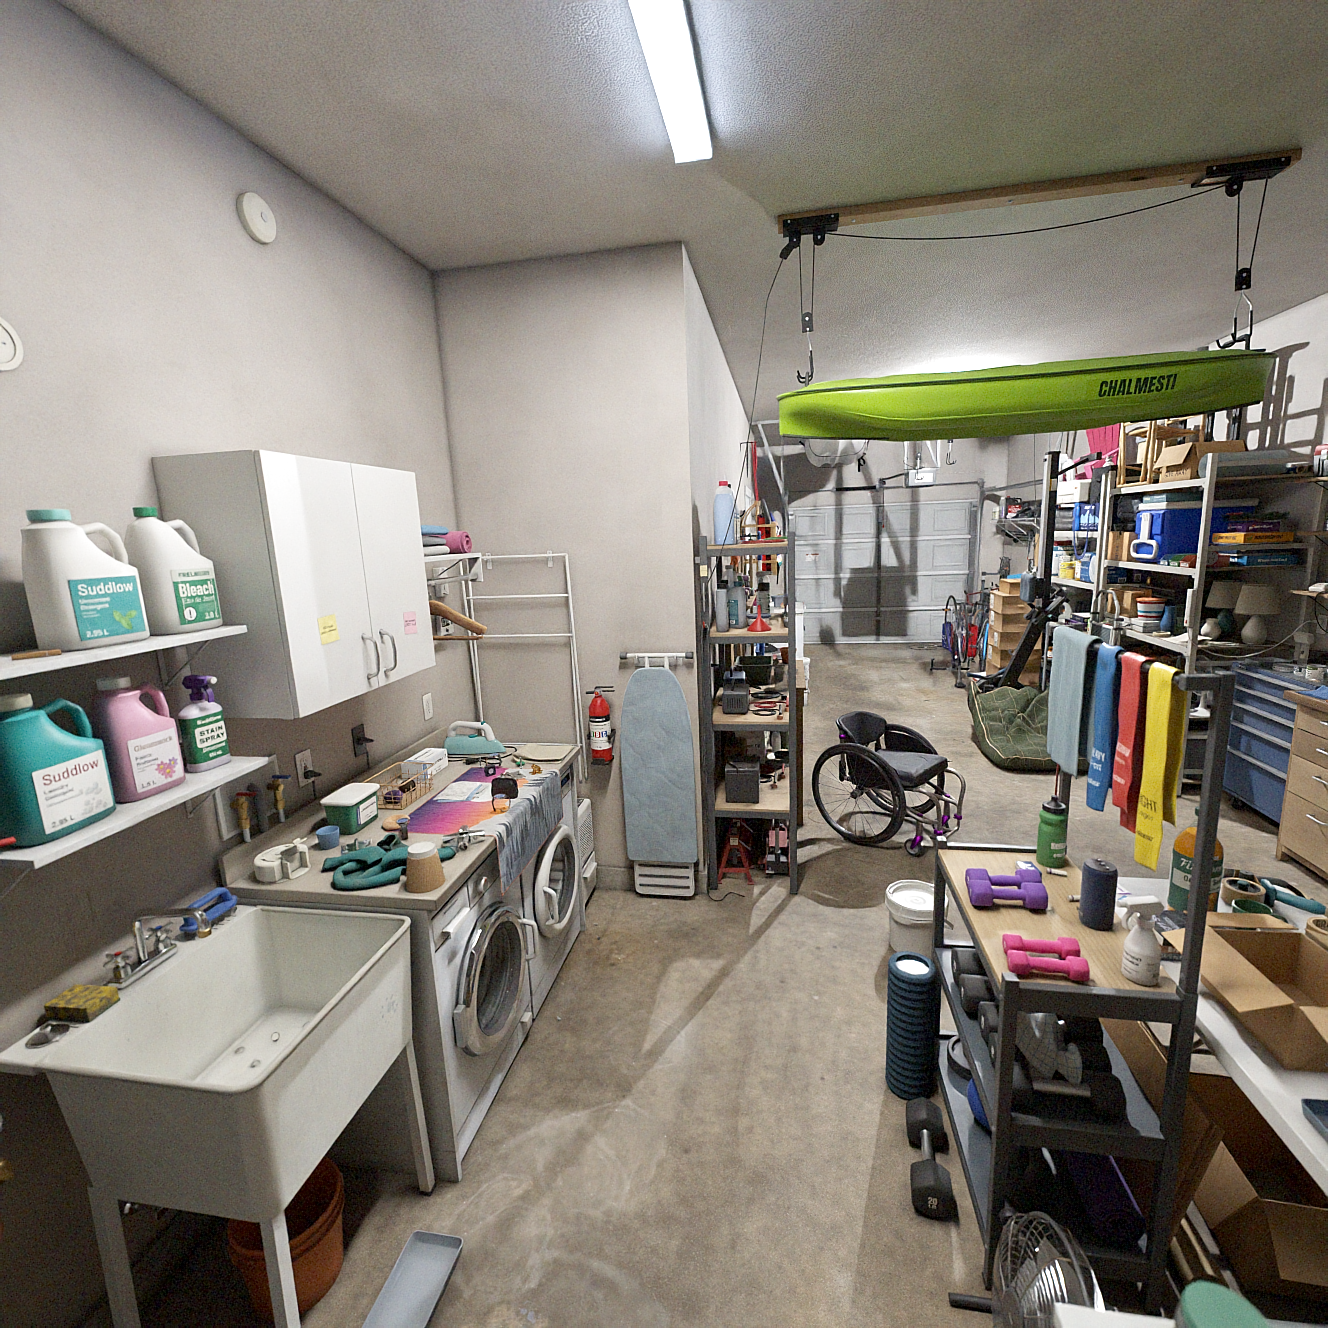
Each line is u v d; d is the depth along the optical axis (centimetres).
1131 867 352.8
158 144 174.4
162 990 158.6
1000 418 249.4
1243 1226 160.8
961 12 165.1
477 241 279.8
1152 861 141.6
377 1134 197.2
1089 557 562.3
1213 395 252.0
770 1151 200.8
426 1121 192.9
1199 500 450.4
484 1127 213.2
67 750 134.3
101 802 141.0
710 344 393.0
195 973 167.3
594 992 274.0
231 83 179.0
